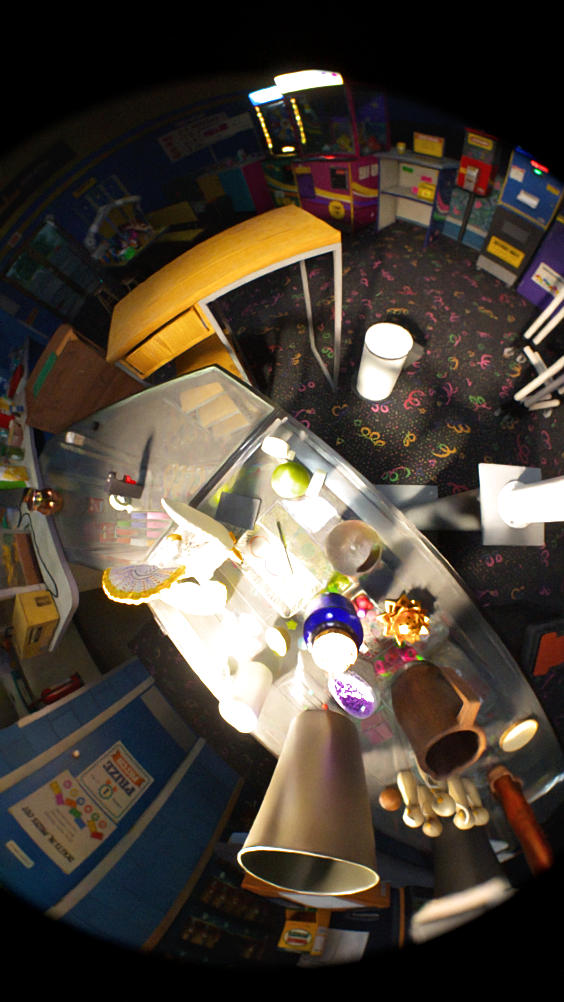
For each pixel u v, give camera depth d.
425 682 0.246
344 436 1.278
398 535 0.350
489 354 0.920
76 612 2.210
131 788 0.820
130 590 0.311
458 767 0.137
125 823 0.570
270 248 0.434
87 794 0.601
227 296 1.658
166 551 0.396
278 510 0.711
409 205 0.759
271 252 0.432
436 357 1.068
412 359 0.824
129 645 1.843
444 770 0.147
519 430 0.877
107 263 1.512
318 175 0.680
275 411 0.427
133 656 1.820
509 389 0.886
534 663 0.485
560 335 0.603
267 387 1.465
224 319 0.985
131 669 1.650
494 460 0.953
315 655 0.251
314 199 0.981
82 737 0.905
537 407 0.695
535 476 0.331
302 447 0.413
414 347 0.776
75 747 0.815
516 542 0.351
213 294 0.538
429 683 0.240
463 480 1.028
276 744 0.397
